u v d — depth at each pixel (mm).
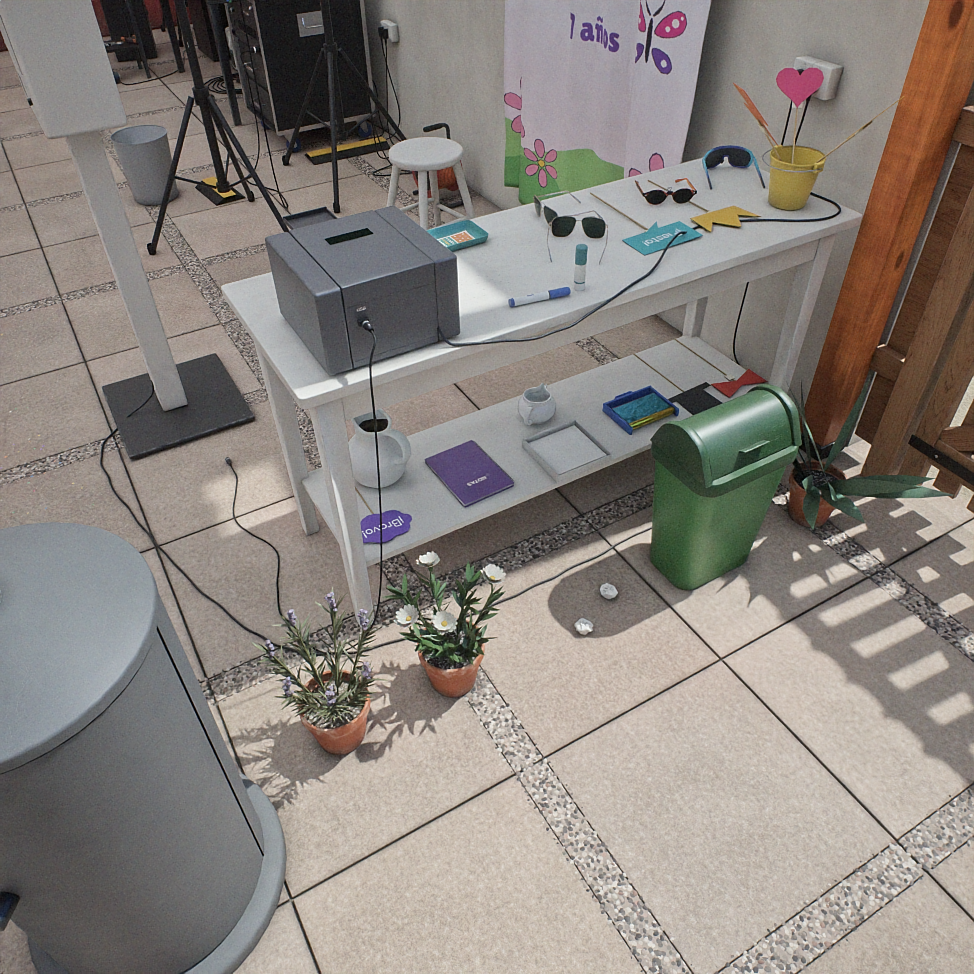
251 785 1661
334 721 1683
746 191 2096
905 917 1485
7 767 913
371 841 1610
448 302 1536
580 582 2099
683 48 2407
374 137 4136
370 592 1938
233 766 1413
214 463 2482
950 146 1890
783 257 1982
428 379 1636
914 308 2107
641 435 2221
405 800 1671
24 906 1134
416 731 1789
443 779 1704
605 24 2629
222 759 1325
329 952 1462
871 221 1992
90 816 1039
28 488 2413
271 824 1598
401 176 4132
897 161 1879
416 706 1836
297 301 1505
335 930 1489
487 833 1617
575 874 1555
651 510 2289
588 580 2103
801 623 1985
